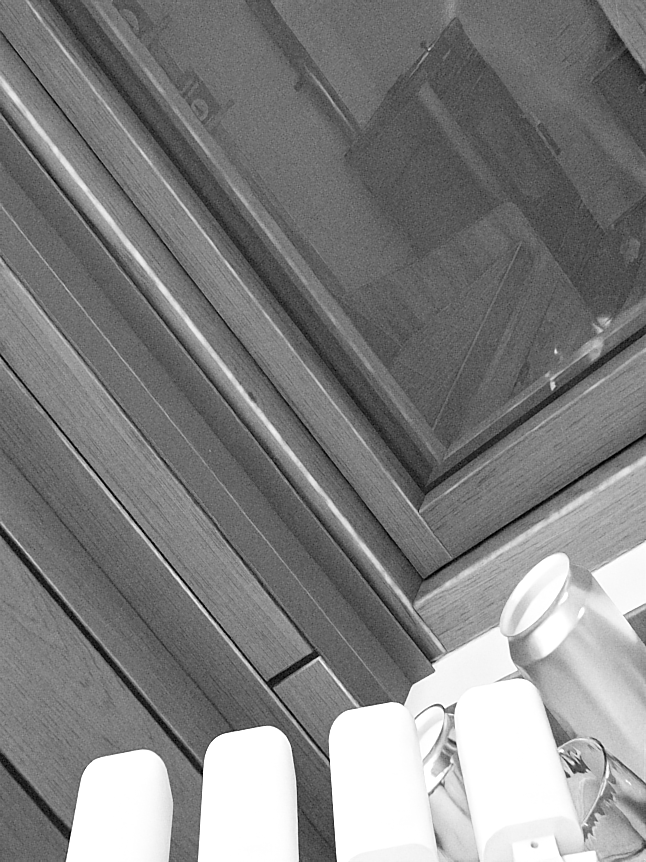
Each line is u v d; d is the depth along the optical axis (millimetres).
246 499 1023
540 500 940
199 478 979
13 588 1037
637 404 857
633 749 717
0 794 970
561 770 168
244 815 169
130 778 180
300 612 1005
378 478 1007
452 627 1026
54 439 1036
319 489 1018
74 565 1082
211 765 180
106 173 986
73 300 942
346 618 1049
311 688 1046
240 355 1011
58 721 1022
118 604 1096
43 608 1049
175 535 1026
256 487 1034
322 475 1024
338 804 170
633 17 723
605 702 711
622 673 712
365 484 1017
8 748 987
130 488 1022
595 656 707
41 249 976
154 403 959
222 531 999
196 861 1059
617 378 854
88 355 966
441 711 862
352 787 170
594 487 888
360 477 1016
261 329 983
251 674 1076
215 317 1008
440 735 834
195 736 1101
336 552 1029
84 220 984
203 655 1094
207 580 1037
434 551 1020
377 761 174
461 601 1005
